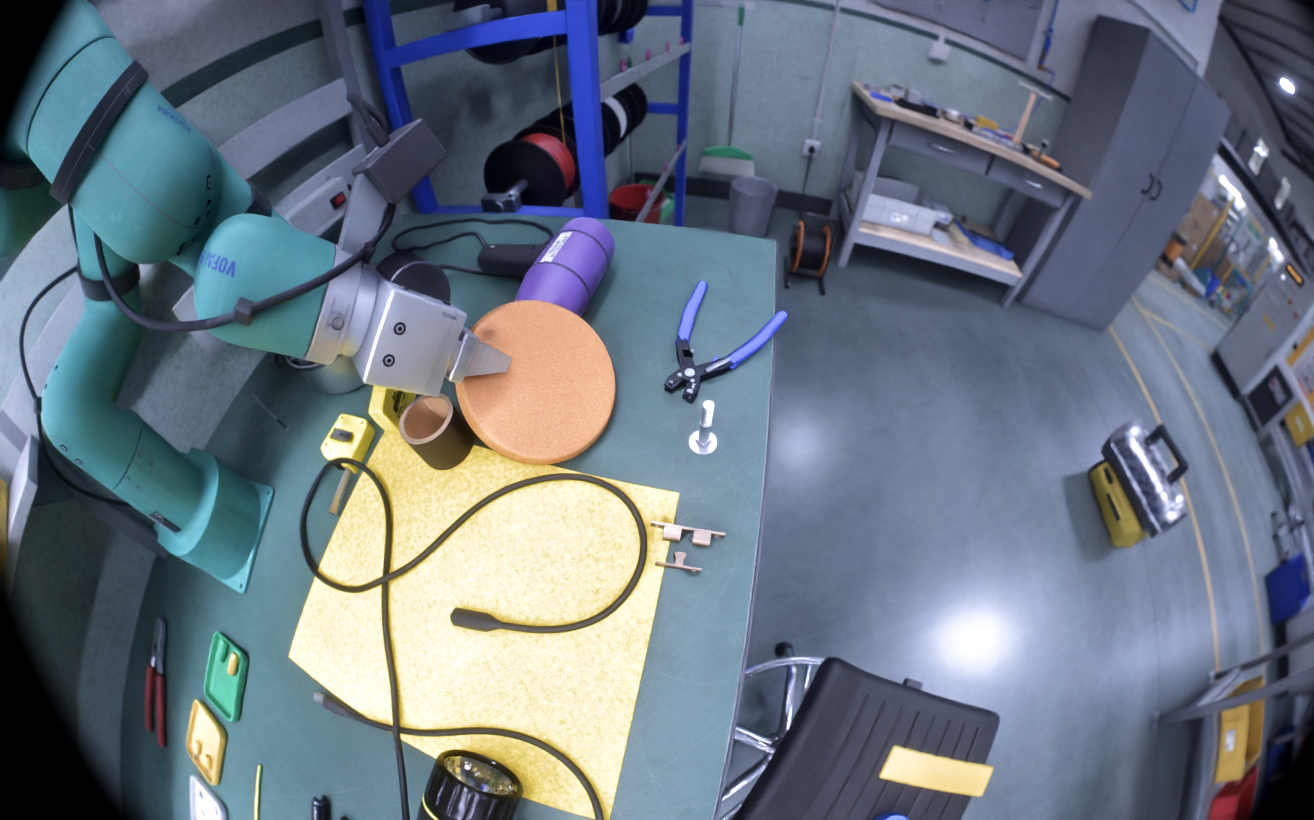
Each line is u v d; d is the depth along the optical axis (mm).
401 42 499
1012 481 1173
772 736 641
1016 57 1219
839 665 371
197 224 97
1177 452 733
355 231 185
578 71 473
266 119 278
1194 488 1030
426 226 600
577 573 281
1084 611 809
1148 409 1406
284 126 314
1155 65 611
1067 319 1851
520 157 704
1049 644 768
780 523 1102
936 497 1148
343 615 223
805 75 1668
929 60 1421
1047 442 1280
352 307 183
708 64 1715
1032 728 597
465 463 333
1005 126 1530
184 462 175
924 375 1489
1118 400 1443
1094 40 889
